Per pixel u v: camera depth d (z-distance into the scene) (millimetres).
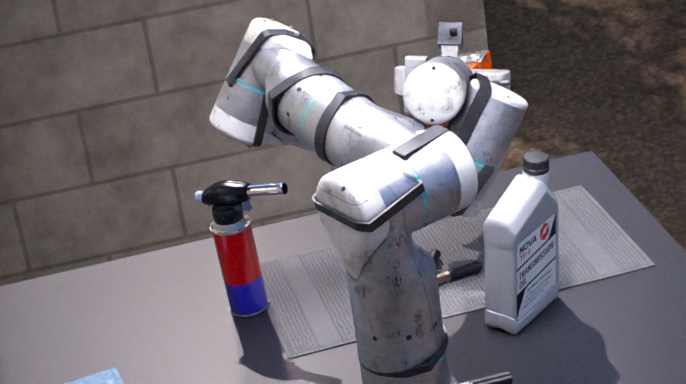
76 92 4310
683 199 4866
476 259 3023
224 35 4335
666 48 5806
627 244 3002
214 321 2954
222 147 4458
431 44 4471
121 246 4508
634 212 3105
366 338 2457
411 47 4462
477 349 2772
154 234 4515
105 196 4441
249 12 4325
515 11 6269
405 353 2447
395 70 3052
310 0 4348
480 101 2813
